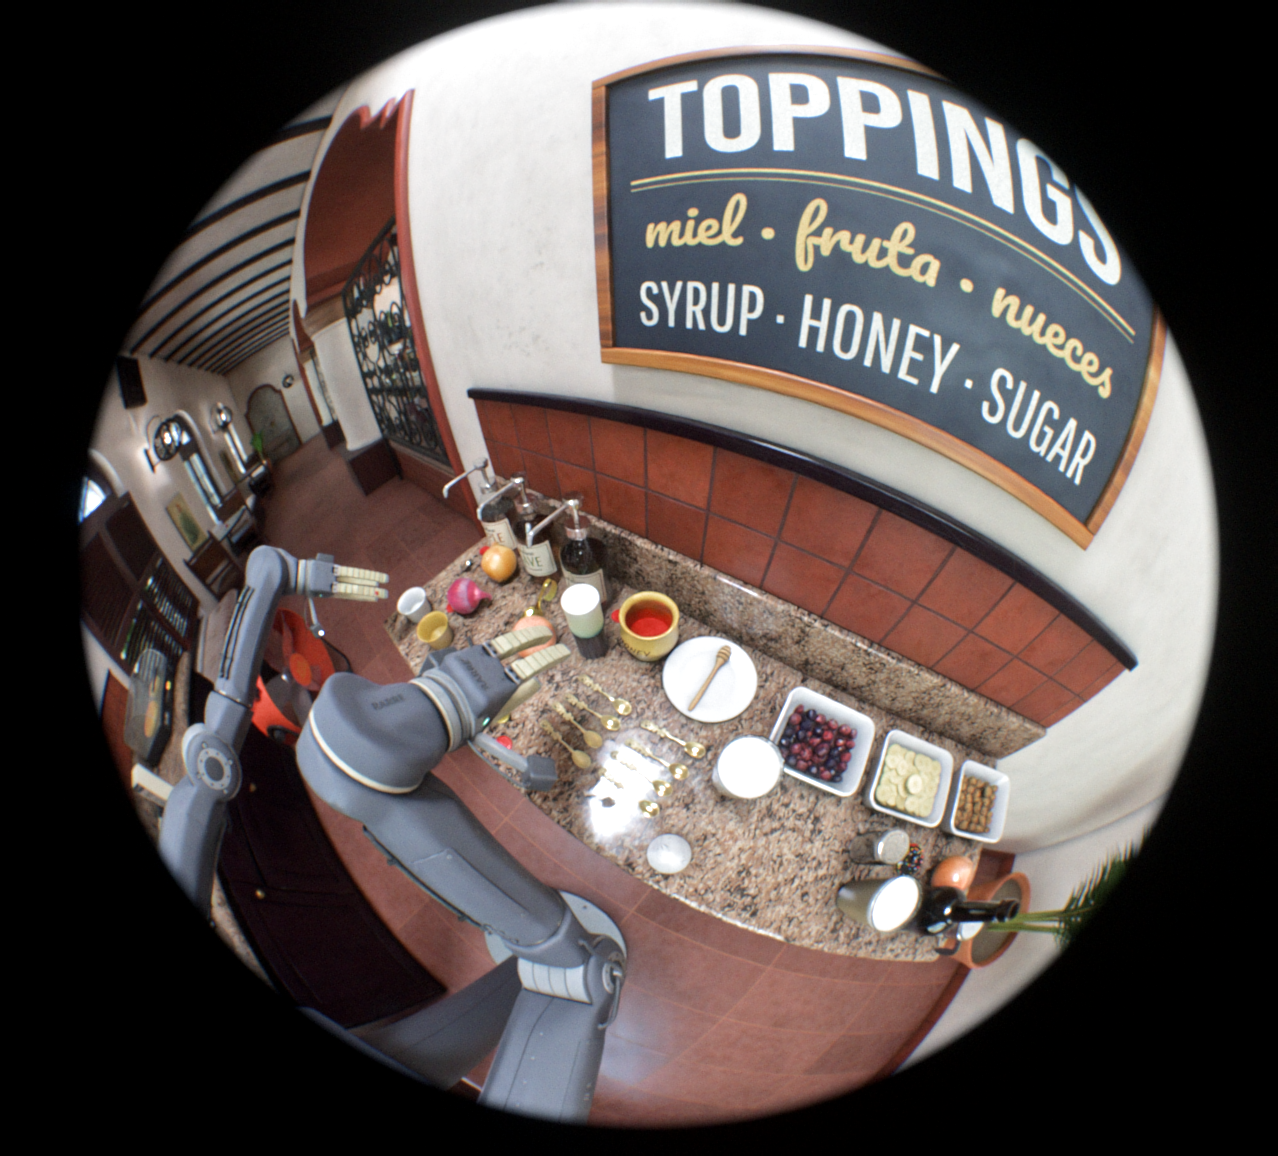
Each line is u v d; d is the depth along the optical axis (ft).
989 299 0.339
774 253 0.645
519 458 2.130
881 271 0.508
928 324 0.526
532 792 1.306
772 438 1.136
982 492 0.719
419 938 1.534
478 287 1.332
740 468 1.264
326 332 5.293
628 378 1.312
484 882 0.449
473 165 0.673
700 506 1.513
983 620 0.897
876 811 1.099
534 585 2.261
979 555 0.782
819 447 1.046
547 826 3.214
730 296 0.822
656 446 1.434
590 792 1.327
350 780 0.339
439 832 0.437
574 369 1.430
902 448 0.850
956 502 0.809
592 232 0.875
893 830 0.830
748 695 1.635
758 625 1.723
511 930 0.438
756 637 1.796
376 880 2.015
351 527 7.775
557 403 1.551
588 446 1.679
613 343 1.160
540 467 2.052
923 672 1.211
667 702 1.673
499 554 2.136
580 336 1.280
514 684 0.819
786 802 1.245
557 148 0.565
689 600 1.944
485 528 2.202
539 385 1.627
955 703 1.140
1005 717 0.930
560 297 1.175
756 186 0.492
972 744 1.166
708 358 1.005
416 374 6.375
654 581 2.029
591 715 1.620
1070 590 0.544
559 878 2.705
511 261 1.123
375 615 5.487
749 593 1.618
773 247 0.632
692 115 0.326
